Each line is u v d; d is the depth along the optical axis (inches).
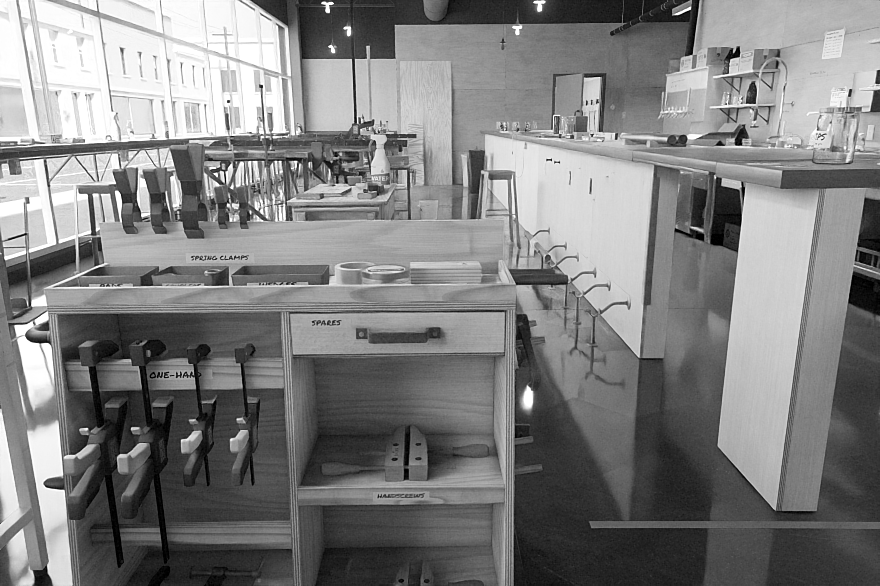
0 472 97.37
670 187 131.81
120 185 59.69
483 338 54.00
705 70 299.76
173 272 57.88
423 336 52.48
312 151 157.57
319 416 65.92
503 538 57.84
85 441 57.29
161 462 55.62
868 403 118.69
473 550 69.19
